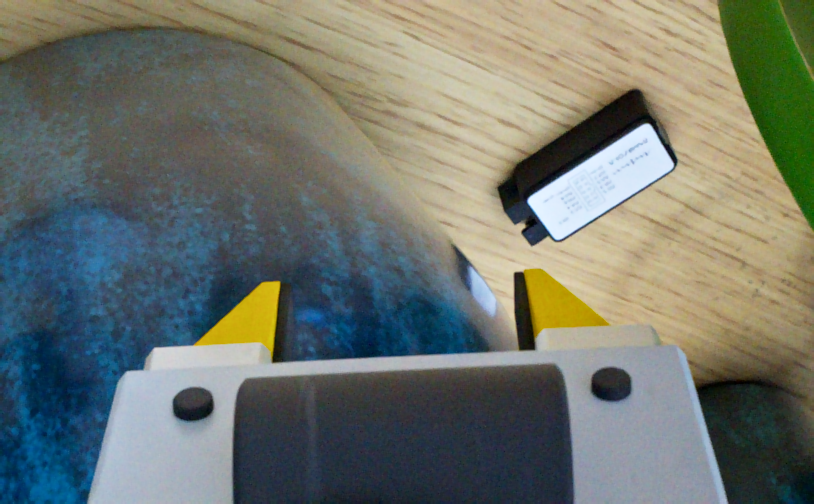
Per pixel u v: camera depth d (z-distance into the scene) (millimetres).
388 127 480
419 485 198
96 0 431
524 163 496
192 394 232
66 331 345
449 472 198
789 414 583
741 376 597
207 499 214
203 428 228
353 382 207
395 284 366
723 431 574
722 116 490
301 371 237
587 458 210
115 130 387
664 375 224
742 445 565
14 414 342
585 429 216
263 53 446
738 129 495
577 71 470
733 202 522
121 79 410
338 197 378
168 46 428
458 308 377
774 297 563
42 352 344
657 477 204
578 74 471
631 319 563
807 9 423
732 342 580
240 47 441
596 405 220
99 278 349
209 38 439
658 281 549
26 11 431
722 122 492
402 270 370
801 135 323
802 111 323
